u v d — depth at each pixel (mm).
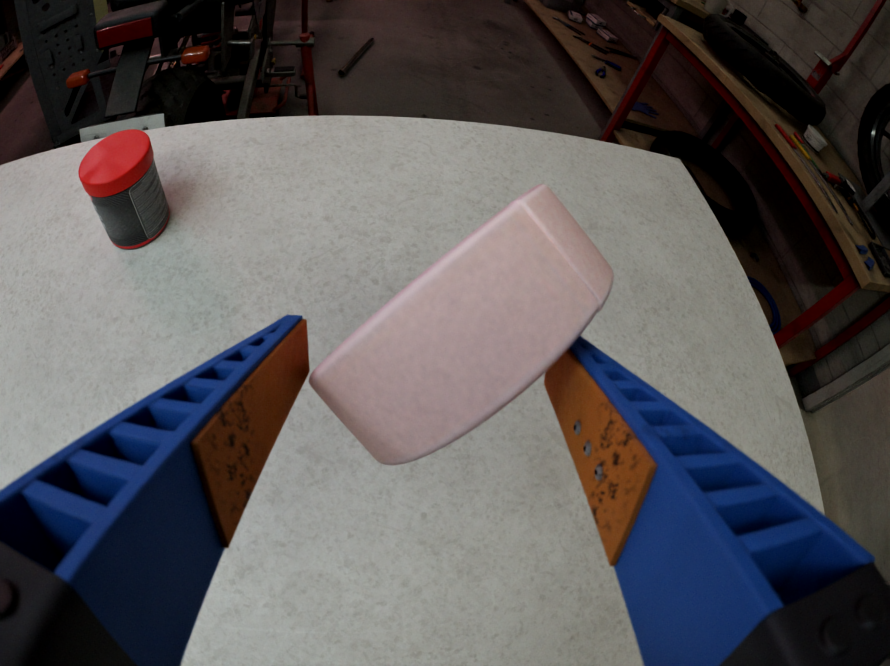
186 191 409
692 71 1996
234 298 365
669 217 551
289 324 91
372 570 286
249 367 68
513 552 312
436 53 2152
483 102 1969
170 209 394
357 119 511
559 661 272
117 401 297
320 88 1796
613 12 2557
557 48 2565
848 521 1278
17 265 321
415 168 484
